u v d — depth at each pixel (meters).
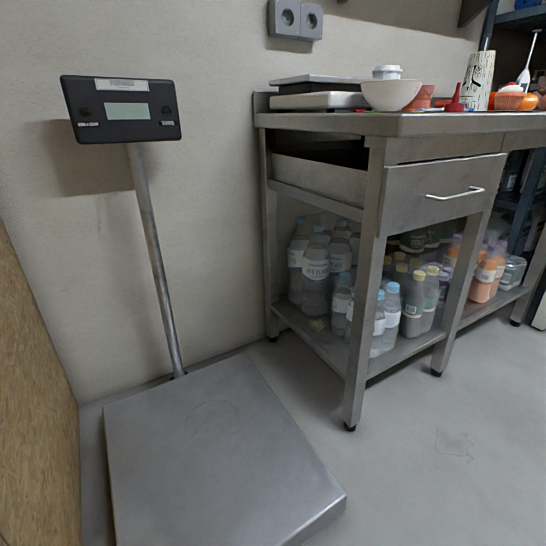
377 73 0.965
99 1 0.689
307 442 0.812
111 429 0.847
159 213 0.919
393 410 0.997
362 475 0.819
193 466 0.758
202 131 0.898
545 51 1.617
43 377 0.730
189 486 0.717
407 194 0.642
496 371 1.146
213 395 0.949
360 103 0.753
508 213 1.595
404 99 0.660
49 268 0.826
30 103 0.692
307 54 0.974
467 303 1.193
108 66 0.737
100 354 0.983
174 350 0.977
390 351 0.954
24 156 0.719
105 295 0.925
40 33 0.660
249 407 0.909
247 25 0.858
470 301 1.206
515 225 1.384
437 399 1.035
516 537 0.698
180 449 0.796
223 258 1.085
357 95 0.740
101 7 0.694
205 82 0.856
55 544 0.548
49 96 0.703
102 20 0.703
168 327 0.938
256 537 0.630
